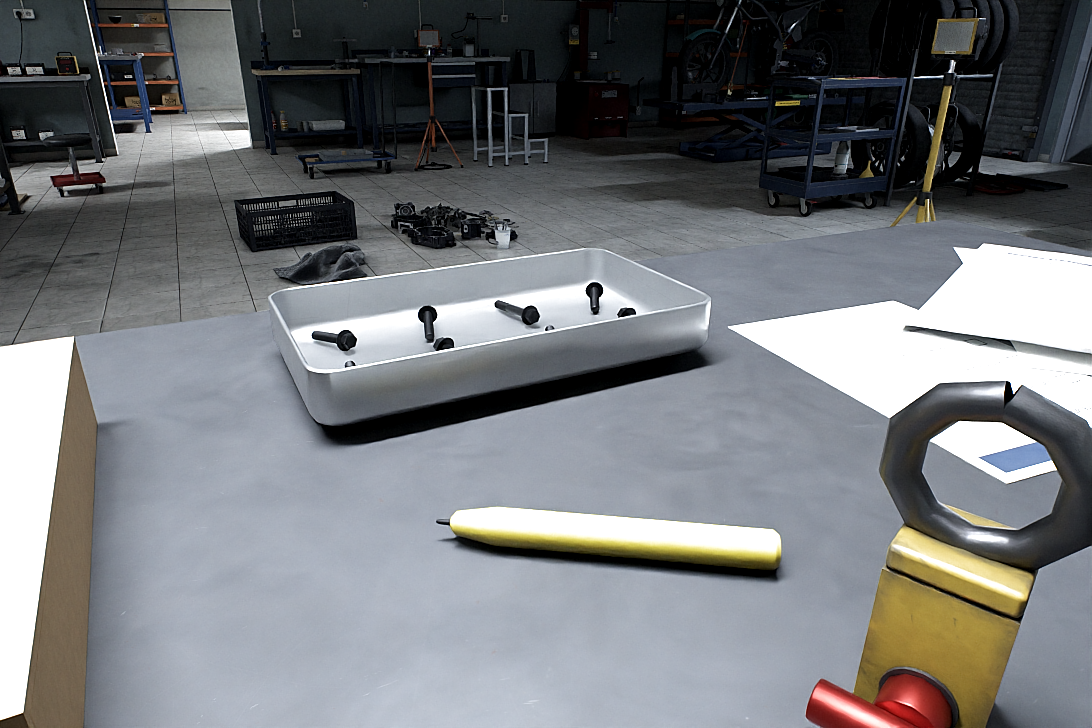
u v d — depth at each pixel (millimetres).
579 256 545
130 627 249
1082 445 168
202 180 6194
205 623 251
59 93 7118
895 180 5175
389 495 321
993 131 7336
